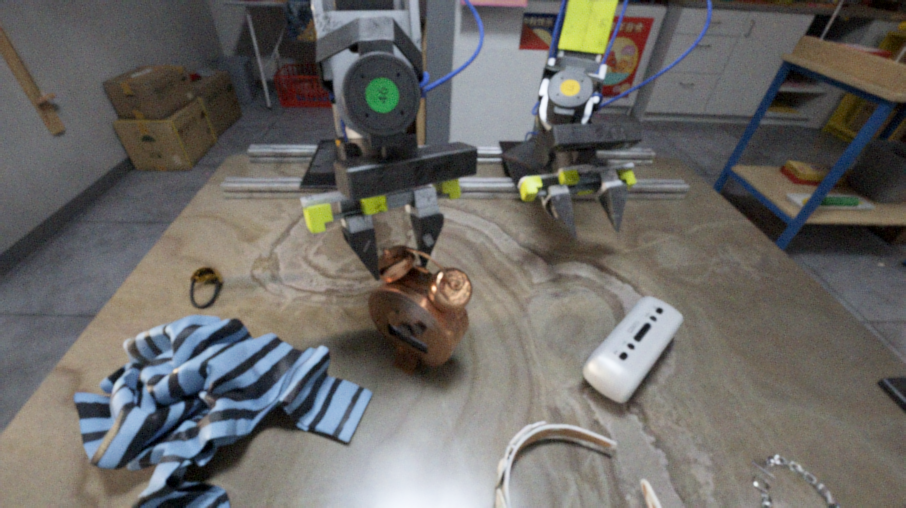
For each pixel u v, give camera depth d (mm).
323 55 274
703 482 360
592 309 528
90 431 351
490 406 415
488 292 547
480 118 1672
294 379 380
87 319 1401
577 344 482
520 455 377
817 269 1738
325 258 593
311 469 361
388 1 308
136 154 2184
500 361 460
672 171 850
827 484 360
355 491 348
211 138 2511
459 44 1478
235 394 386
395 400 418
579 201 741
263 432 386
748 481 362
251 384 390
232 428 345
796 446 388
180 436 342
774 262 616
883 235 1926
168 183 2156
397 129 278
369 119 271
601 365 403
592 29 544
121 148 2177
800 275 593
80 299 1475
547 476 362
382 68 263
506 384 436
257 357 426
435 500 344
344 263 586
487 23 1431
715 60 2778
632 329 435
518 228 668
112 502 333
